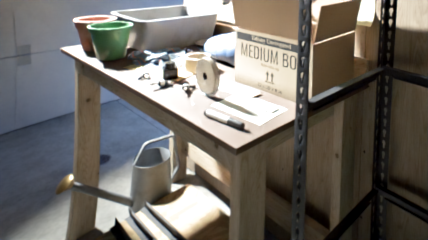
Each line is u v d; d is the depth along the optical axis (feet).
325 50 3.458
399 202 3.888
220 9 6.039
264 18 3.598
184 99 3.494
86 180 5.542
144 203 5.736
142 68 4.189
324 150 4.709
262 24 3.642
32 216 6.139
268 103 3.432
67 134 8.406
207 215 5.561
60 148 7.862
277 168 5.343
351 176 4.219
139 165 6.256
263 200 3.090
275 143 3.321
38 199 6.466
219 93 3.656
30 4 8.525
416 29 3.748
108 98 10.032
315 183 4.857
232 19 5.838
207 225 5.375
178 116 3.183
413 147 3.877
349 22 3.728
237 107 3.326
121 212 6.005
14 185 6.883
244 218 2.939
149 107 3.868
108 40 4.602
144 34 4.956
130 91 3.811
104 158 7.445
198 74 3.633
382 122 3.951
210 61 3.497
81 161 5.448
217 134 2.840
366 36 4.154
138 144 7.939
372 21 4.040
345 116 3.986
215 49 4.630
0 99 8.429
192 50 5.244
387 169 3.959
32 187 6.767
